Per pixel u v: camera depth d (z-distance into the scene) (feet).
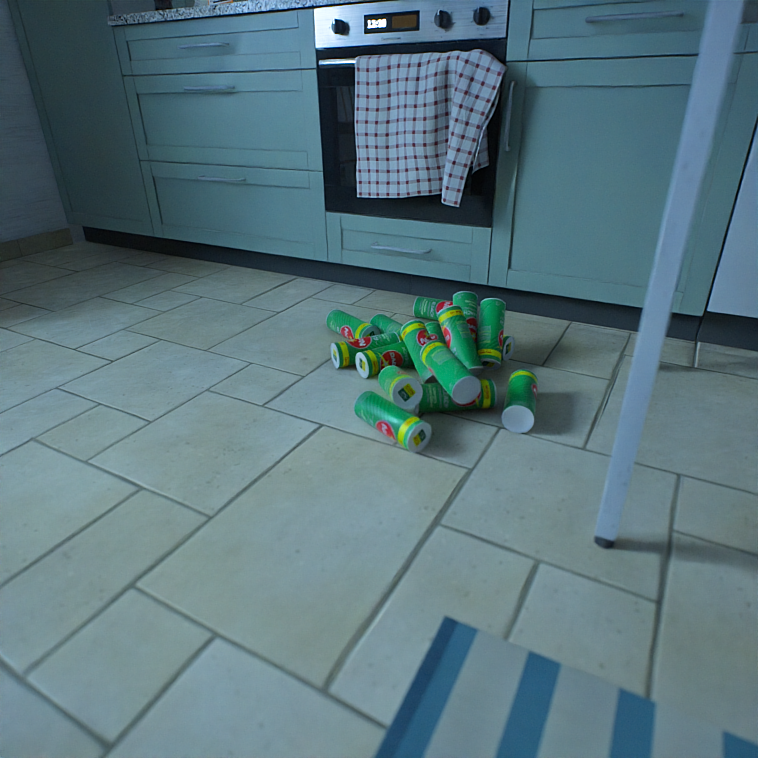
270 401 4.361
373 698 2.223
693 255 4.719
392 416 3.739
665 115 4.429
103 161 7.809
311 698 2.227
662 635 2.456
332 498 3.311
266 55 5.888
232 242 7.222
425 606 2.612
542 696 2.202
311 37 5.565
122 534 3.070
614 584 2.713
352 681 2.288
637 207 4.795
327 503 3.272
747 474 3.450
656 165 4.599
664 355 4.968
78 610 2.623
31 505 3.299
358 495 3.331
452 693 2.218
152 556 2.920
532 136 4.969
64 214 8.762
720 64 1.885
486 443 3.794
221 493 3.368
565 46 4.547
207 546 2.979
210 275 7.336
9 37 7.583
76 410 4.275
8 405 4.362
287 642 2.454
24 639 2.489
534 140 4.974
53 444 3.867
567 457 3.637
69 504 3.301
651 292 2.286
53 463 3.670
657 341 2.356
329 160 6.022
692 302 4.871
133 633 2.507
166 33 6.387
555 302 5.703
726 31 1.843
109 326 5.795
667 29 4.203
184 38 6.323
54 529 3.114
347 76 5.536
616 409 4.161
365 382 4.605
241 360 5.030
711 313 5.043
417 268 6.058
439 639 2.434
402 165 5.410
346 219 6.240
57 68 7.498
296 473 3.532
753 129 4.182
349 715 2.164
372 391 4.042
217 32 6.060
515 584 2.719
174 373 4.808
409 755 2.015
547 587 2.699
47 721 2.163
